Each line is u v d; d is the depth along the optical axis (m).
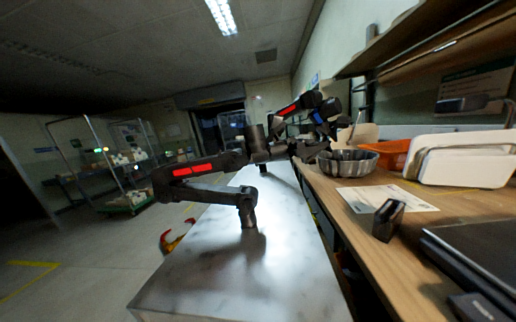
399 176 0.483
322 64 1.748
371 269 0.208
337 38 1.316
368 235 0.269
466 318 0.127
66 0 1.189
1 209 2.765
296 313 0.198
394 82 0.624
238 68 3.247
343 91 1.230
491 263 0.150
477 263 0.154
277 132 0.317
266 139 0.325
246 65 3.162
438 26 0.487
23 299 0.929
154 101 4.626
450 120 0.548
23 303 0.899
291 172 0.809
